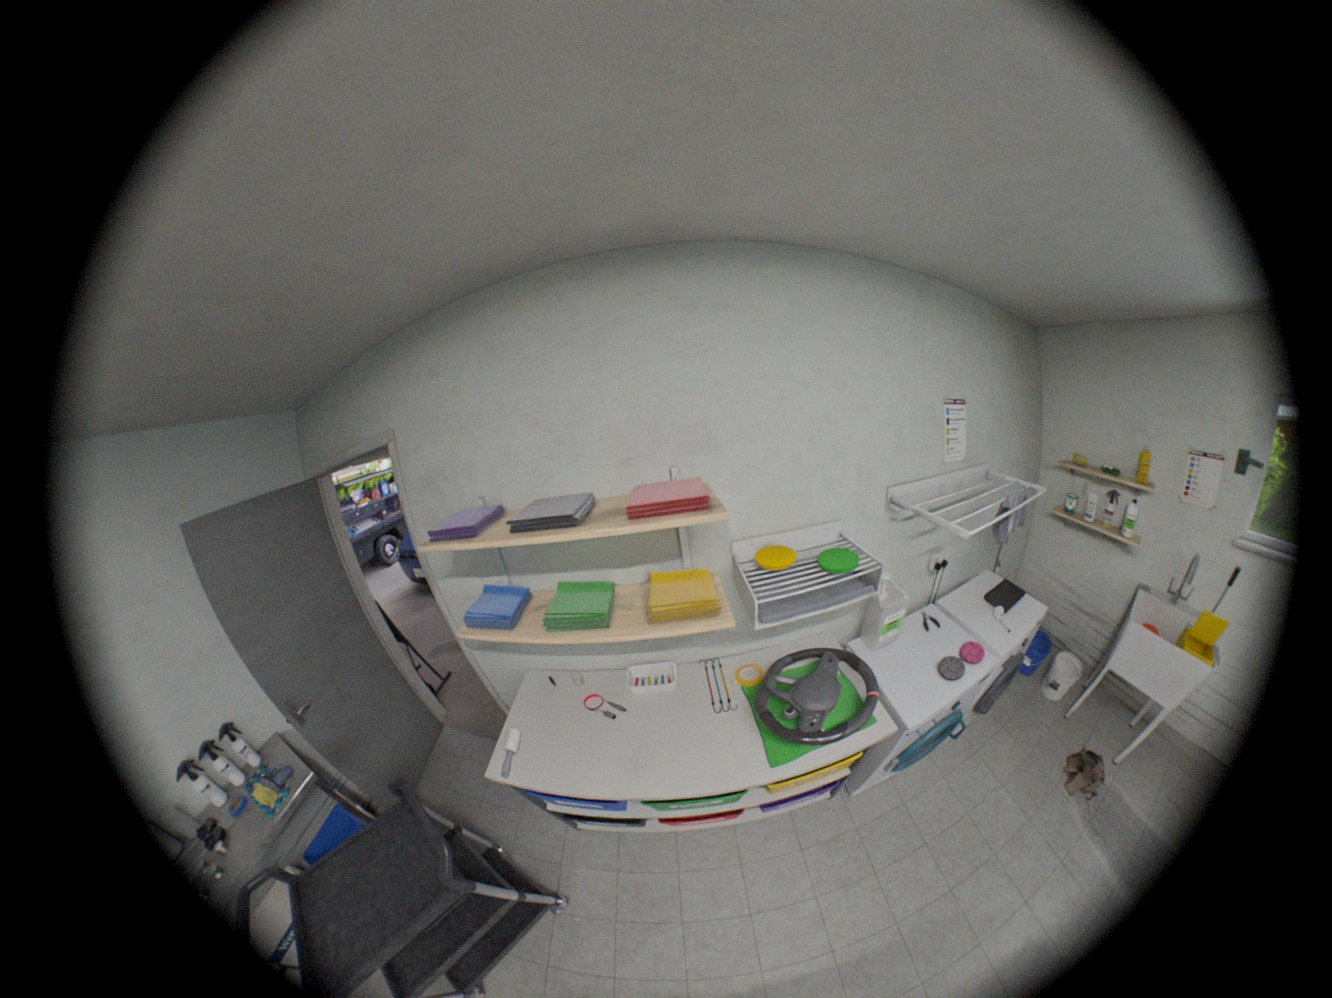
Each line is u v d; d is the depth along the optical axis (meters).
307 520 0.756
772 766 0.600
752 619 0.809
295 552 0.631
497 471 0.934
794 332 0.879
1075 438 0.697
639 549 1.020
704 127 0.286
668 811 0.708
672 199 0.551
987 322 0.856
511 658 1.125
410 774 0.739
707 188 0.507
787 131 0.272
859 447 0.979
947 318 0.861
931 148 0.170
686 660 1.150
